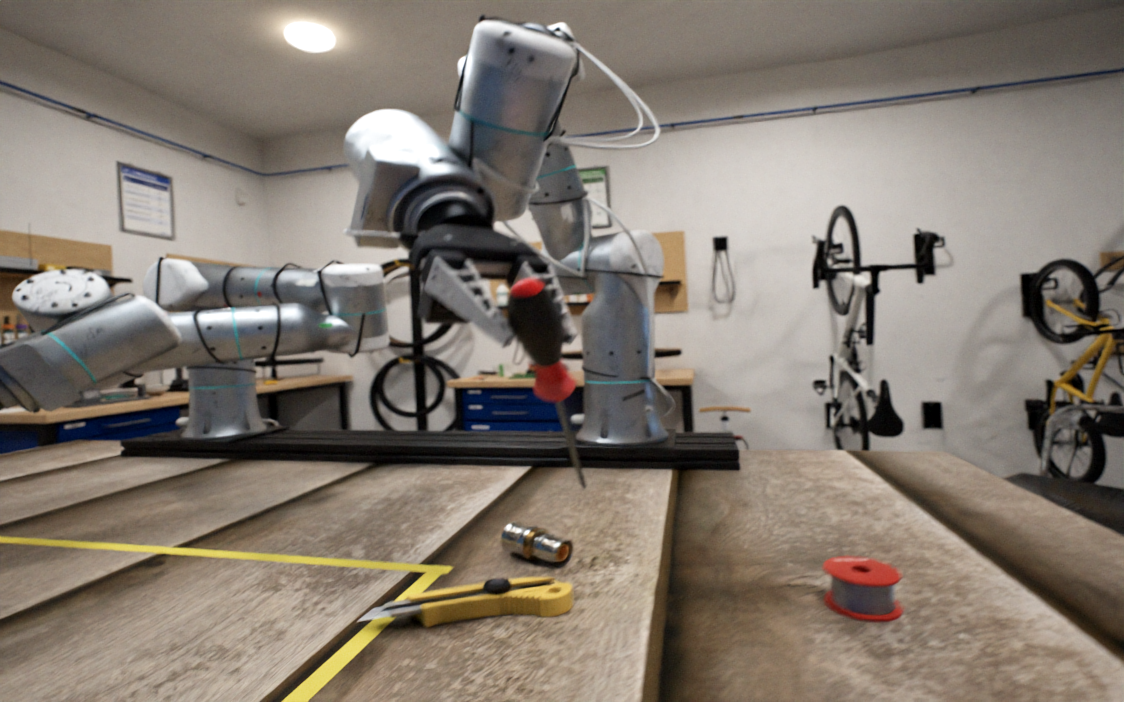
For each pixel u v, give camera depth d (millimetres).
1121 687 338
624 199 3555
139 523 720
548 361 382
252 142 4129
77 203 2934
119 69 3075
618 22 2779
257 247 4134
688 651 390
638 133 3527
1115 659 365
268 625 447
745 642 399
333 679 372
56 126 2856
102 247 3029
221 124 3861
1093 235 2944
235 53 2947
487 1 2567
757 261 3363
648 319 968
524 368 3733
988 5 2789
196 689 367
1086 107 2944
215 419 1141
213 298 1072
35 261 2623
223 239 3836
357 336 993
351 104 3639
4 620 472
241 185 4011
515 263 441
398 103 3652
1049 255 2993
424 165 472
